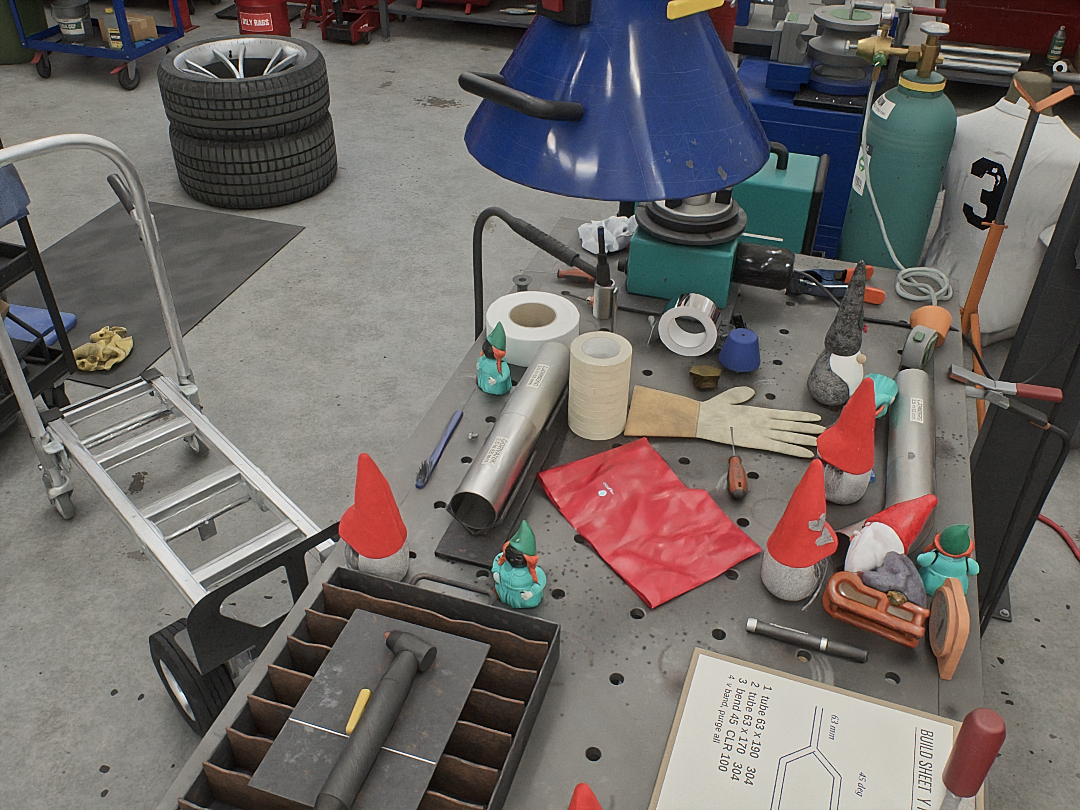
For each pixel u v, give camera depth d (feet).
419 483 4.337
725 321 5.482
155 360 10.116
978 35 17.569
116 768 6.338
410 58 18.428
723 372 5.119
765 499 4.323
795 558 3.678
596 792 3.163
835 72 9.135
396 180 13.899
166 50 18.619
